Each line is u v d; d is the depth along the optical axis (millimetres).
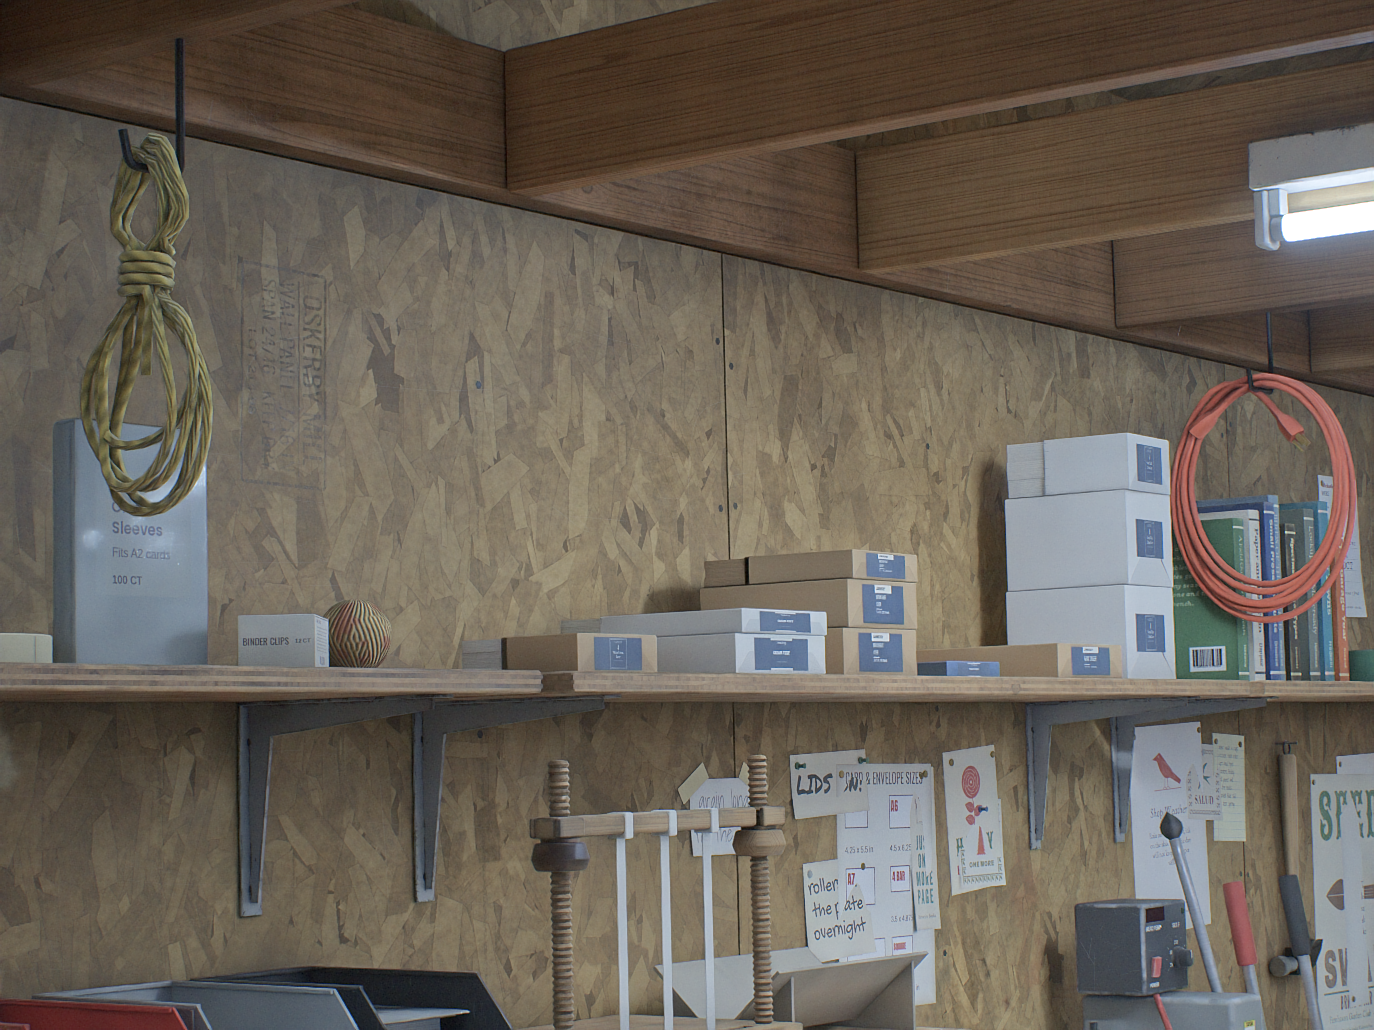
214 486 2350
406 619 2530
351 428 2490
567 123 2583
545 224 2733
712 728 2894
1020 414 3459
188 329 1954
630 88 2539
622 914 2411
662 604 2841
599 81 2562
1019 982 3359
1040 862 3420
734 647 2527
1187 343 3764
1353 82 2755
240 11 1978
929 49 2340
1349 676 3892
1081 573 3238
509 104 2629
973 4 2316
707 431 2925
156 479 1973
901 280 3188
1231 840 3844
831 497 3105
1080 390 3589
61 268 2232
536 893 2649
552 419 2720
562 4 2783
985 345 3402
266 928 2361
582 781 2717
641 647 2472
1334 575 3379
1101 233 2923
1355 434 4294
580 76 2577
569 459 2736
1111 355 3665
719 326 2956
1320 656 3667
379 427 2520
